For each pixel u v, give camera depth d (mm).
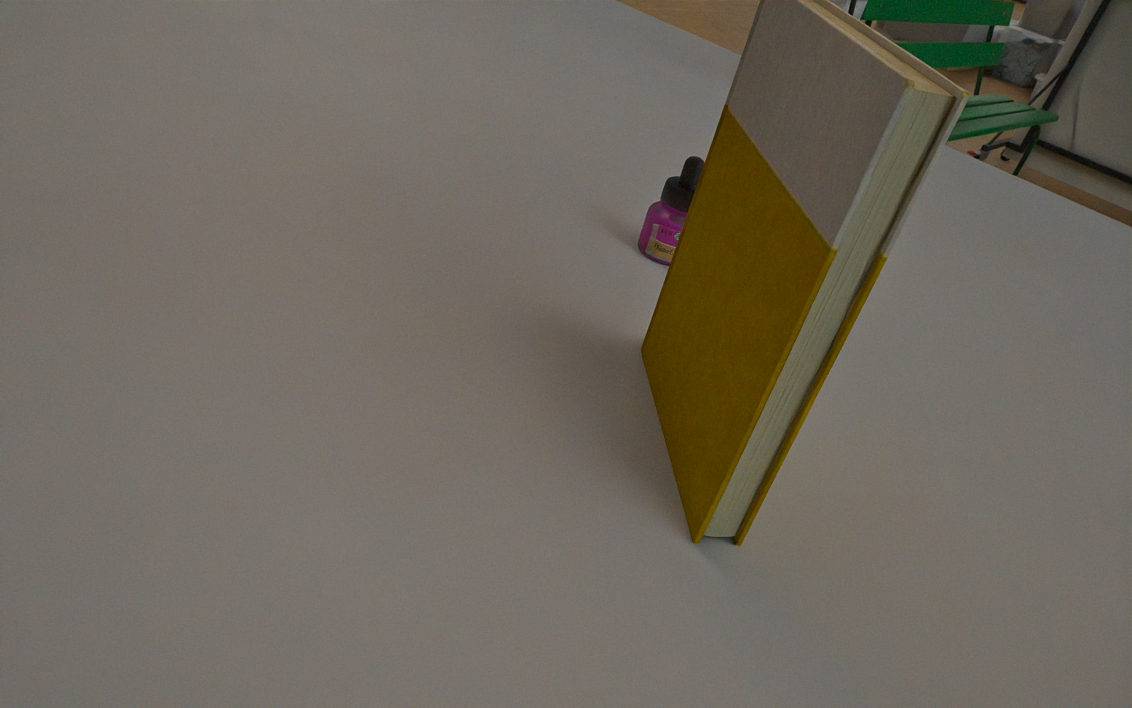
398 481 403
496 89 941
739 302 397
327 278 537
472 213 664
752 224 394
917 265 792
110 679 292
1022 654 403
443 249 604
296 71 840
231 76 788
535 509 408
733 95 443
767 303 366
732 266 411
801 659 369
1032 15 6850
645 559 398
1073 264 899
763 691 351
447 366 488
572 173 784
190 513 359
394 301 533
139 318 460
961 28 6691
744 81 430
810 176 341
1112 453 583
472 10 1223
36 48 737
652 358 522
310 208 609
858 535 448
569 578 377
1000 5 3826
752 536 428
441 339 510
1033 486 526
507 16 1242
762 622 382
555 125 886
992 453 547
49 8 827
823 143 334
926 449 533
